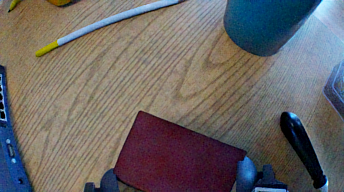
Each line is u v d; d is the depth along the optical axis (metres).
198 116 0.175
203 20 0.200
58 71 0.197
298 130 0.144
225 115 0.173
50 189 0.163
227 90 0.179
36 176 0.167
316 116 0.165
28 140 0.178
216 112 0.174
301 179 0.151
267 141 0.164
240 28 0.161
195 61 0.188
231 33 0.181
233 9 0.152
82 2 0.222
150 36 0.198
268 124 0.168
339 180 0.143
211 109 0.175
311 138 0.160
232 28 0.173
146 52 0.194
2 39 0.226
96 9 0.215
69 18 0.216
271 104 0.173
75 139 0.176
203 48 0.191
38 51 0.198
